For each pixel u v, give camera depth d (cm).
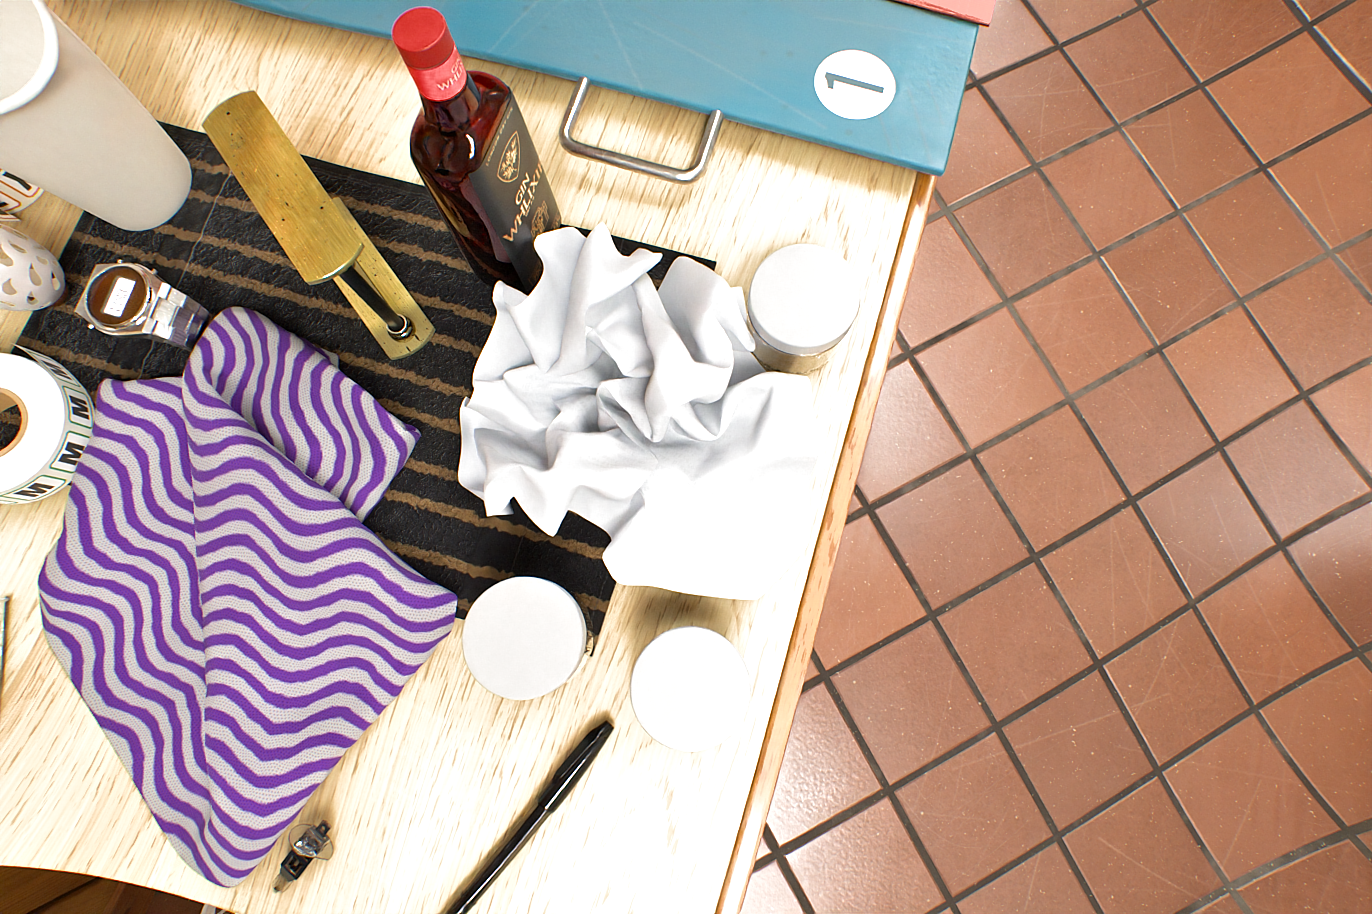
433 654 41.2
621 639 41.3
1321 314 139.9
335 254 33.6
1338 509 133.4
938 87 44.9
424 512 42.1
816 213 45.7
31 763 40.1
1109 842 123.3
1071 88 148.4
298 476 39.5
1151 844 123.2
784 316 39.2
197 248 45.0
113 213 42.7
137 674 40.8
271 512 38.8
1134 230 142.9
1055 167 145.2
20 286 40.4
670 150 46.5
